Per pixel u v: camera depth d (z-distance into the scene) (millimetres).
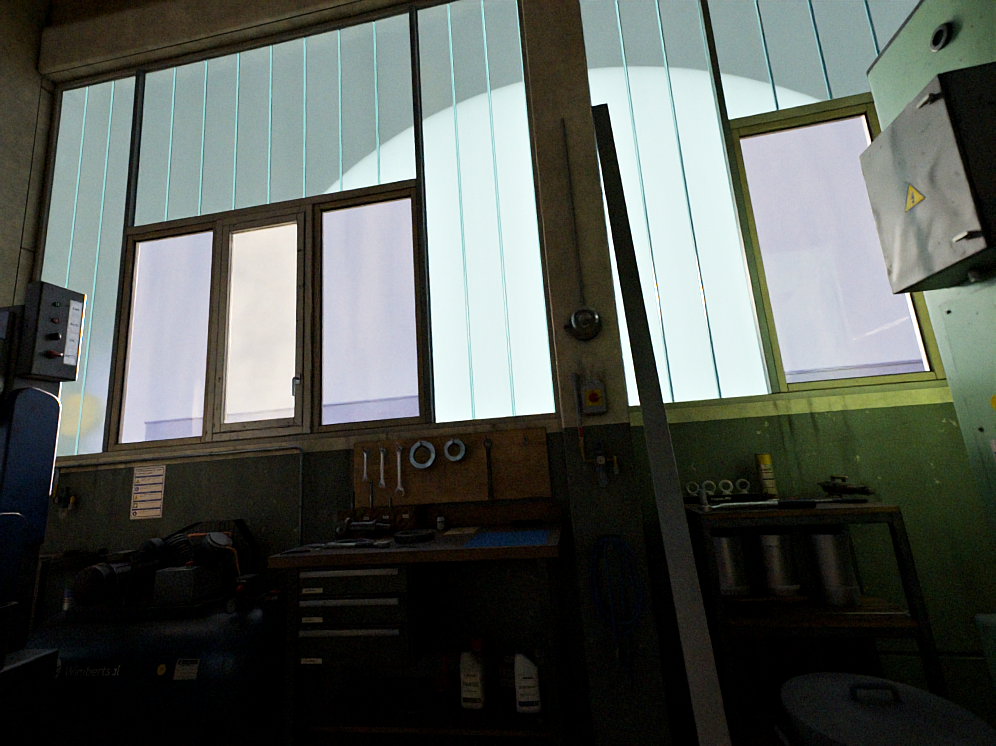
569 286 2157
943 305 1455
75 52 3508
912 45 1490
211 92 3387
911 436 2100
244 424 2791
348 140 3091
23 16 3508
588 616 1887
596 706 1825
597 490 1969
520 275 2692
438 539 1987
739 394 2355
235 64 3393
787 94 2595
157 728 2331
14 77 3398
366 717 1904
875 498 2081
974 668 1916
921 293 2262
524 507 2285
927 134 1273
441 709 1920
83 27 3540
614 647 1850
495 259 2739
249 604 2132
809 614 1736
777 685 1871
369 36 3215
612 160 2579
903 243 1394
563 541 2287
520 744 1960
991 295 1295
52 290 2027
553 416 2487
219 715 1910
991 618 1346
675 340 2462
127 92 3537
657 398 1981
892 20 2563
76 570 2758
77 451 3031
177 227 3182
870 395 2159
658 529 2218
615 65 2826
